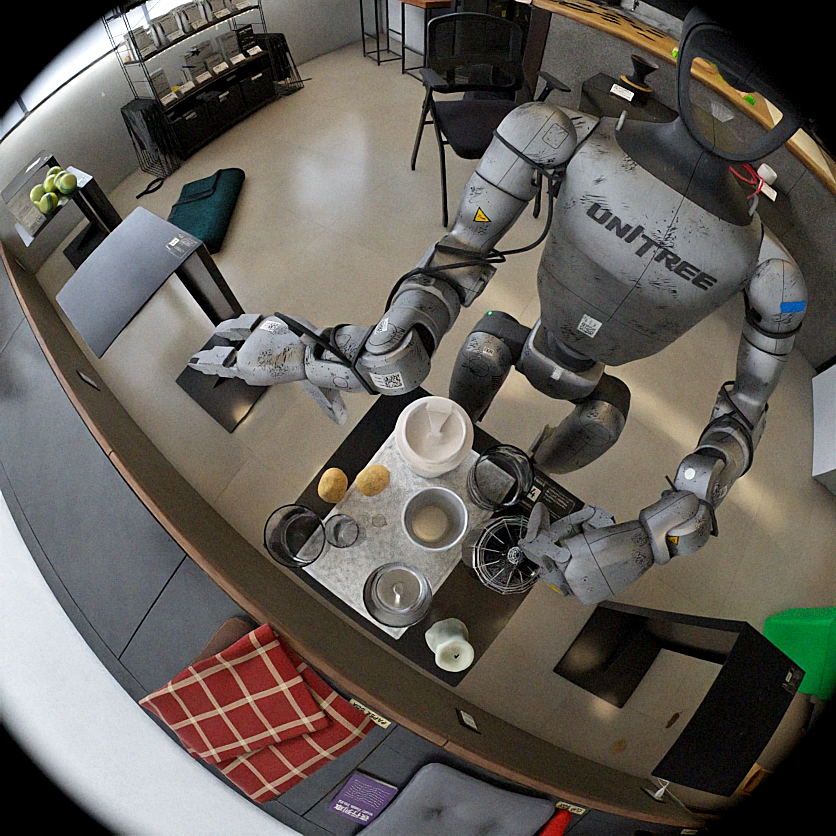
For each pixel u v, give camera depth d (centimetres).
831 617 71.3
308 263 156.8
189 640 71.5
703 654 85.7
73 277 74.5
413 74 211.8
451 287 38.5
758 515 122.7
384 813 56.8
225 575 78.6
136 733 55.2
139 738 54.4
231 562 91.9
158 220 78.5
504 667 110.4
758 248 23.6
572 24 100.3
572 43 110.1
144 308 152.4
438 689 103.2
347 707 66.1
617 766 94.0
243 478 129.5
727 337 149.1
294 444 133.2
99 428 88.7
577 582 32.0
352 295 151.3
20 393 90.4
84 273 74.5
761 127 82.3
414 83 213.2
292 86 217.0
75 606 71.4
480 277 40.3
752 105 79.2
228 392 138.2
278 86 198.3
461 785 58.4
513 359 67.7
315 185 173.5
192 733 59.5
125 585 74.5
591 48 107.1
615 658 106.9
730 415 35.3
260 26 173.8
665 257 28.7
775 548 117.6
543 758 81.0
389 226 163.1
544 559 34.7
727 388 140.7
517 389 139.4
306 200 169.8
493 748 74.3
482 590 54.4
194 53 134.8
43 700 40.0
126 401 138.3
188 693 62.5
